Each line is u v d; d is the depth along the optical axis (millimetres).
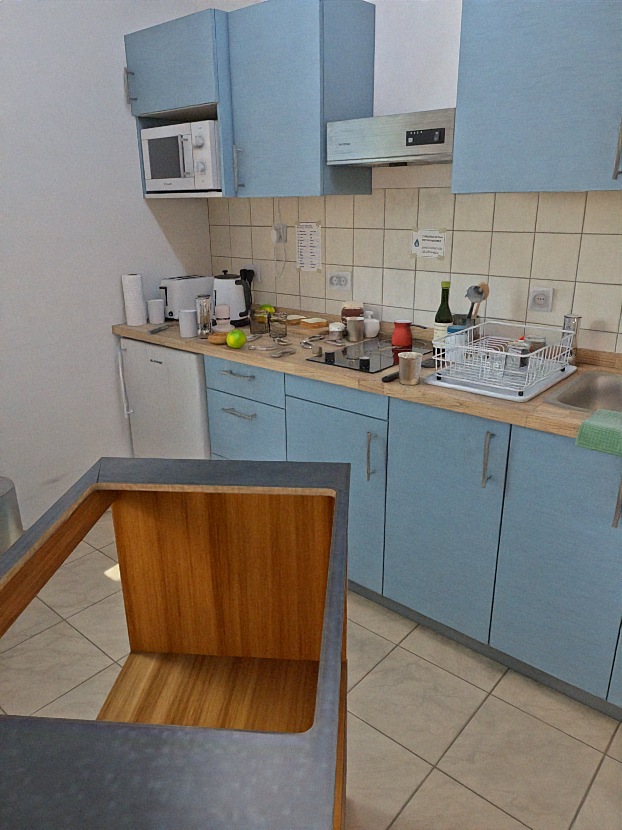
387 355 2172
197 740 613
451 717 1781
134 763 588
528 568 1750
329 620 784
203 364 2511
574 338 1981
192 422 2604
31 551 962
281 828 526
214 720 1248
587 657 1700
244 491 1158
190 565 1350
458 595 1941
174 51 2393
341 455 2118
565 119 1620
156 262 2918
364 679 1926
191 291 2853
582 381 1868
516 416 1610
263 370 2268
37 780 573
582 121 1595
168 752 600
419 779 1593
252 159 2378
